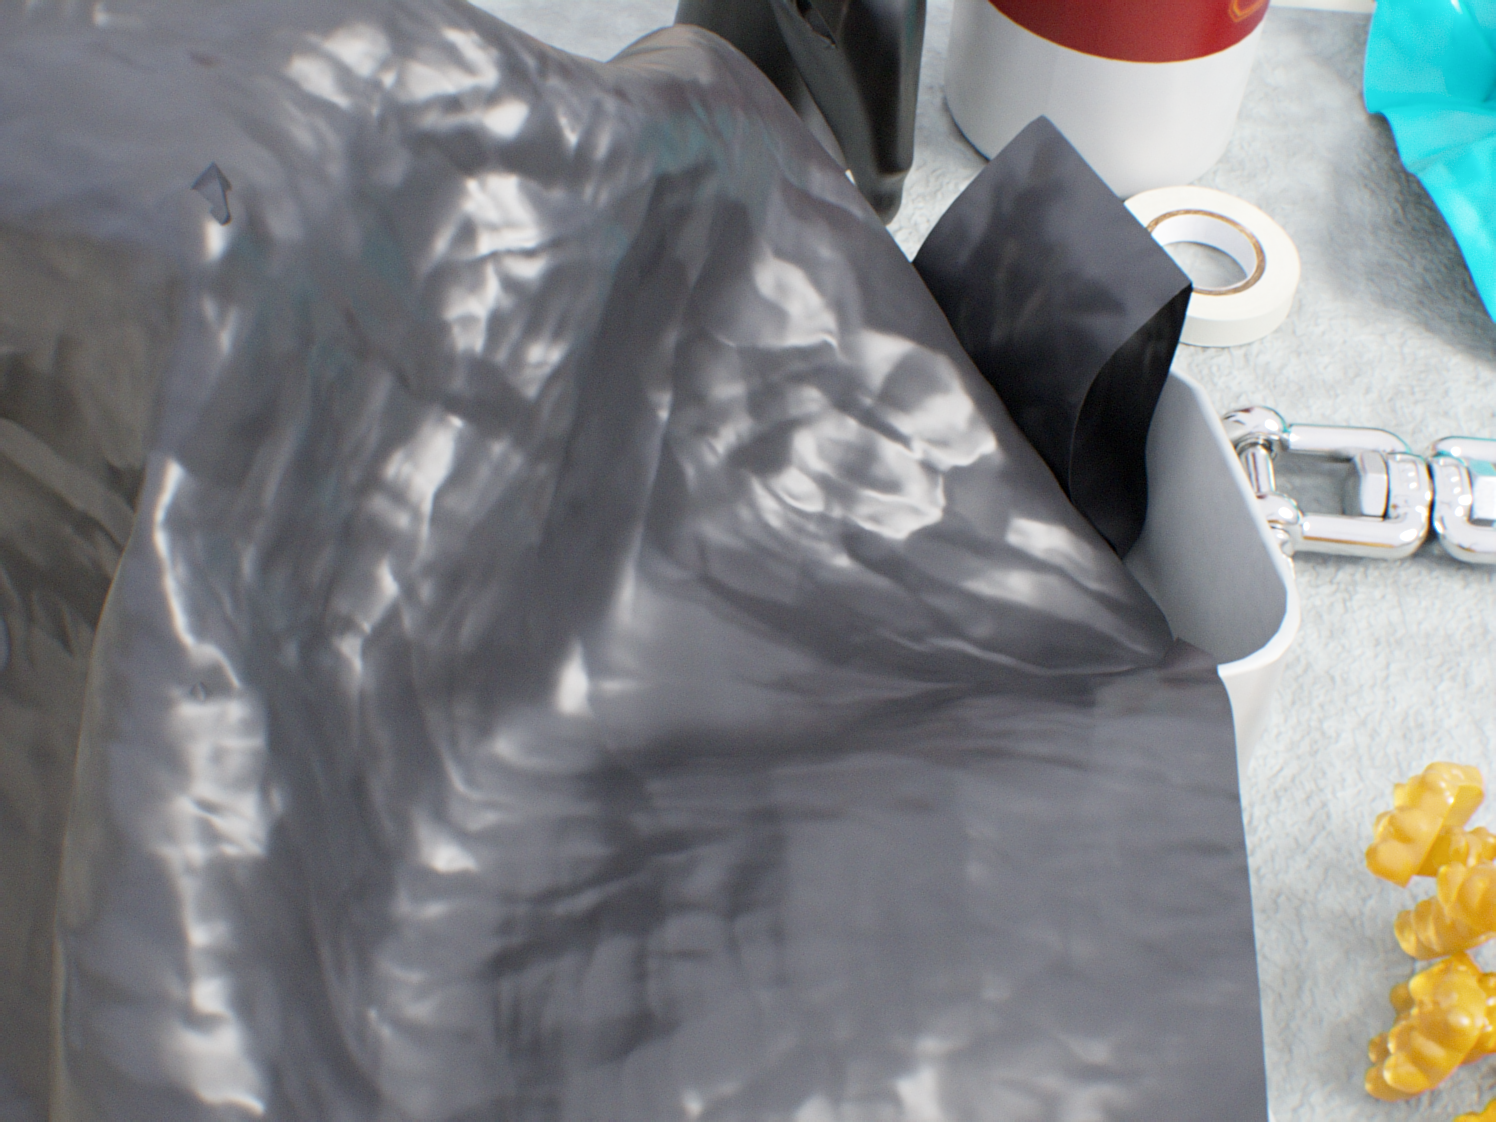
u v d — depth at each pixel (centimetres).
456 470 43.8
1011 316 54.6
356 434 42.4
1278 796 55.6
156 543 38.5
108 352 40.2
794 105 65.7
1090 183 54.1
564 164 44.5
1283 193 68.0
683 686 48.1
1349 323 65.1
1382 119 70.4
